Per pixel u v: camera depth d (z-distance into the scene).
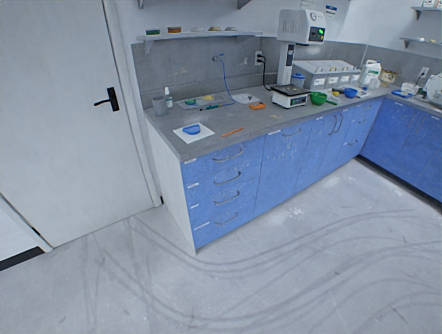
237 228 1.622
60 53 0.836
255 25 1.324
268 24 1.371
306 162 1.556
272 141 1.161
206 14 1.113
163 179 1.403
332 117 1.415
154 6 0.944
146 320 1.068
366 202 1.816
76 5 0.764
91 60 0.934
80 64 0.914
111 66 1.008
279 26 1.283
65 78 0.908
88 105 1.050
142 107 1.230
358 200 1.839
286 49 1.380
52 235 1.333
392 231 1.538
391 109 1.808
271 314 1.108
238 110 1.198
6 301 1.055
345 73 1.706
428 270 1.242
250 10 1.237
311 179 1.806
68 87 0.939
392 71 1.902
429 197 1.787
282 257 1.413
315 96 1.271
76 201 1.318
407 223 1.595
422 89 1.638
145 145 1.411
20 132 0.906
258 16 1.293
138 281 1.256
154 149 1.316
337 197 1.877
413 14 1.688
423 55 1.762
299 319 1.076
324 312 1.097
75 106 1.011
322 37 1.212
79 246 1.431
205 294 1.210
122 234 1.546
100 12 0.833
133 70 1.086
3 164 0.926
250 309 1.136
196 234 1.258
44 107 0.919
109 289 1.196
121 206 1.575
